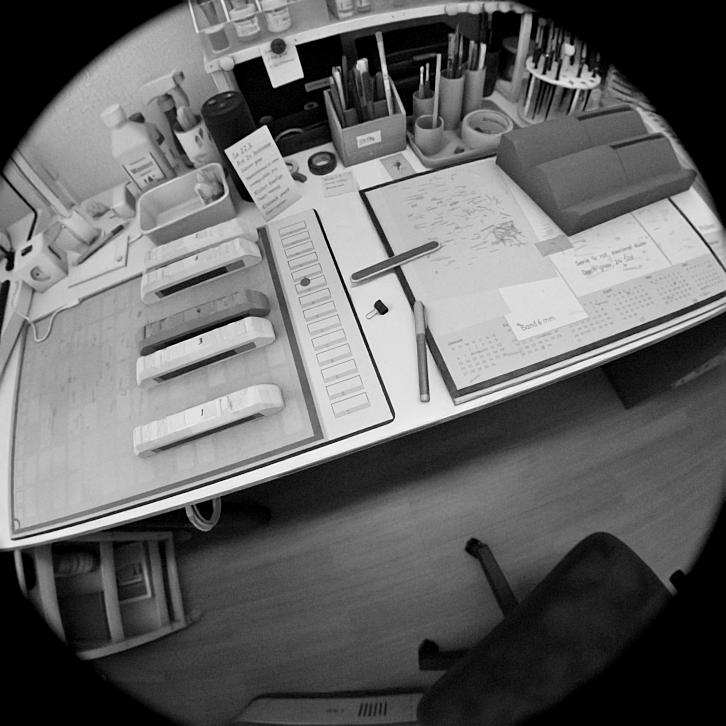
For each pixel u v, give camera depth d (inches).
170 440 16.81
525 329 17.66
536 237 19.97
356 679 34.55
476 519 39.93
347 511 42.28
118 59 20.81
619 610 19.19
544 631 19.53
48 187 21.41
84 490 17.48
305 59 25.23
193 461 17.40
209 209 22.67
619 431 41.43
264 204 23.29
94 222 27.47
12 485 18.15
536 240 19.88
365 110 23.42
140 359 18.60
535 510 39.35
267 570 40.57
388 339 19.00
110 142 26.24
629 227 19.48
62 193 28.23
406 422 16.99
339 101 22.26
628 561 20.43
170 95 23.33
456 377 17.11
